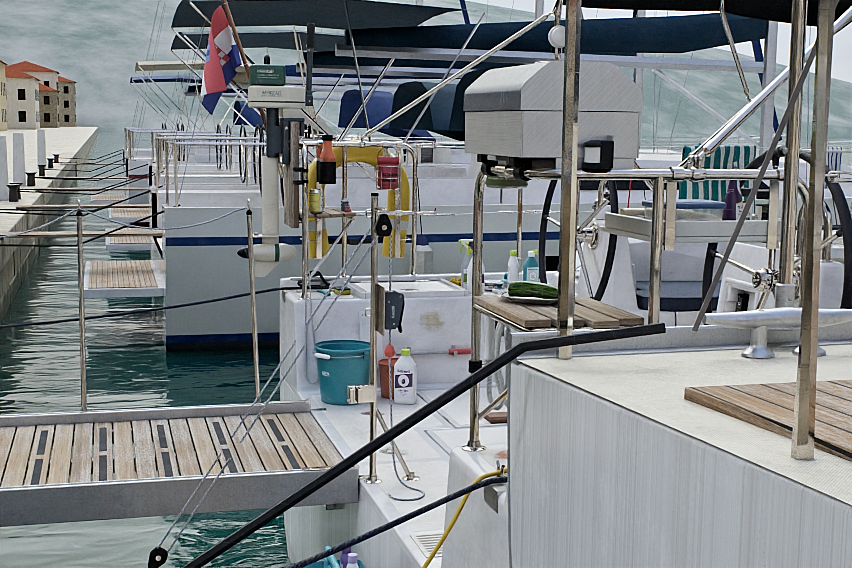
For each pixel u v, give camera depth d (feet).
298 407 17.228
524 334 6.605
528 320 8.754
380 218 13.251
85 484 13.245
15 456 14.801
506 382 10.341
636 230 9.148
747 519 4.189
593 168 8.507
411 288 19.618
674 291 18.318
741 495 4.226
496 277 20.981
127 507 13.370
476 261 9.952
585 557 5.632
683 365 6.315
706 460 4.468
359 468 14.454
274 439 15.740
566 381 5.892
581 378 5.897
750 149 21.920
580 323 8.798
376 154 20.357
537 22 19.536
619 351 6.739
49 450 15.084
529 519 6.377
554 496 6.009
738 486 4.245
